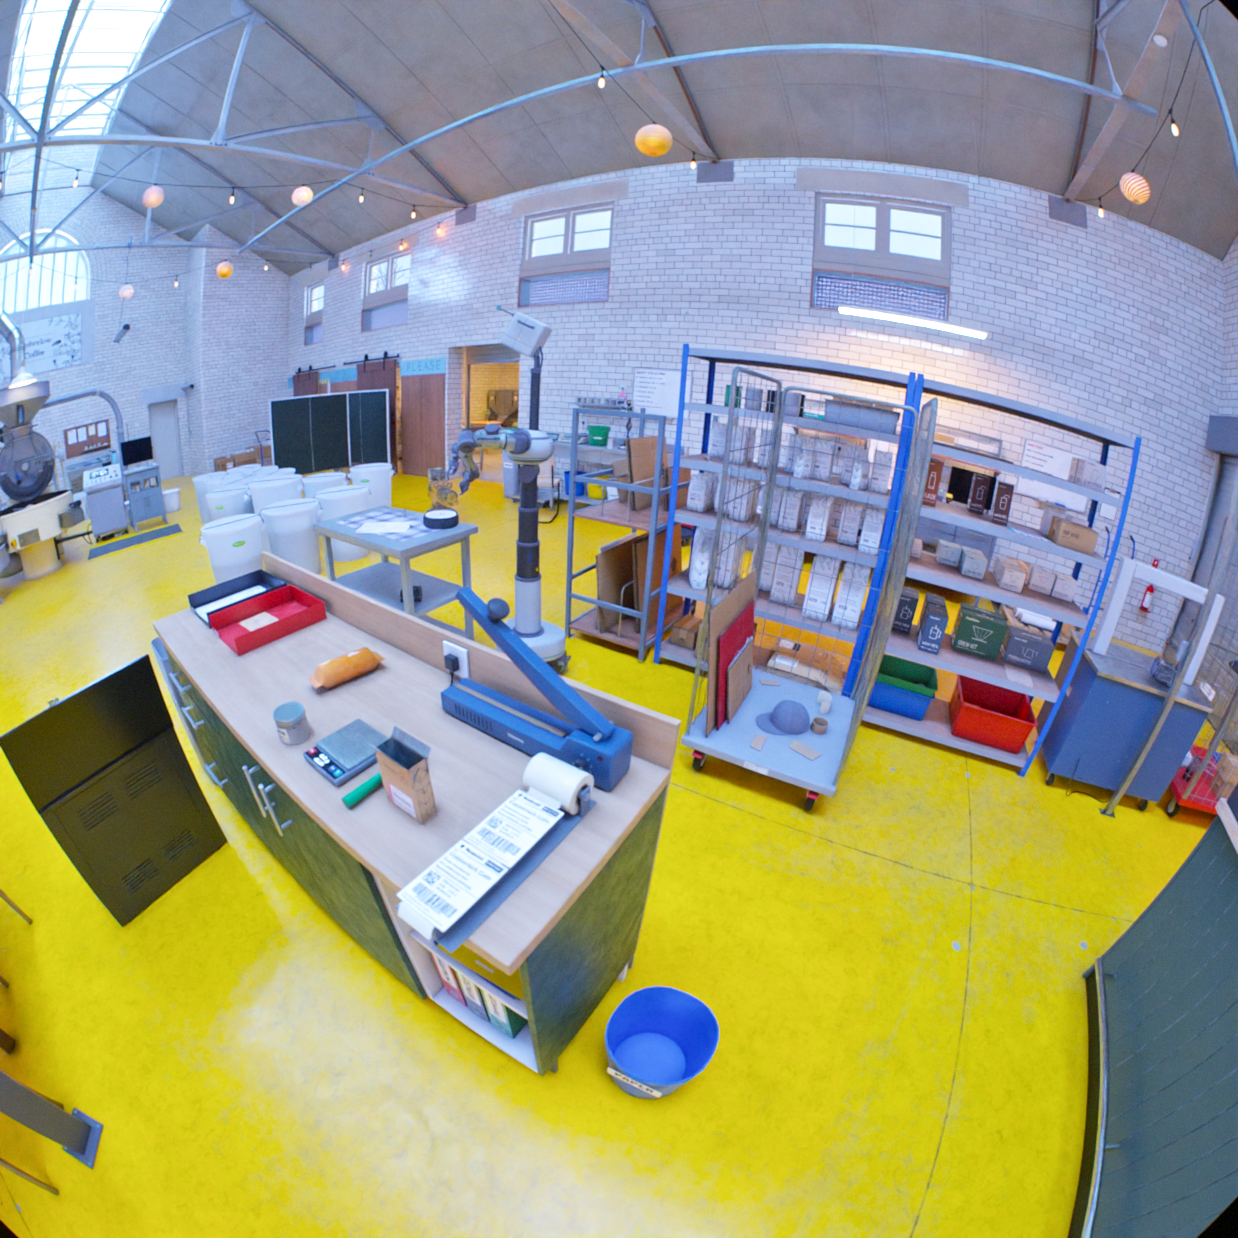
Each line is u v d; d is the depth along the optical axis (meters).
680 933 1.534
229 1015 0.972
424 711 1.164
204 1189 0.421
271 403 6.894
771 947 1.467
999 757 2.246
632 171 5.164
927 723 2.531
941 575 2.223
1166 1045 0.443
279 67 3.275
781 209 4.552
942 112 2.715
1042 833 1.791
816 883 1.716
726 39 2.844
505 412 12.752
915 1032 1.080
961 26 1.650
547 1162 0.794
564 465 7.252
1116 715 1.761
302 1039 0.990
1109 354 3.219
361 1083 0.917
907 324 4.391
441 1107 0.905
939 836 1.881
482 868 0.726
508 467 7.133
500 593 4.126
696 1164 0.793
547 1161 0.797
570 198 5.701
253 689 1.156
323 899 1.255
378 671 1.304
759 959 1.425
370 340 8.528
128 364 7.654
